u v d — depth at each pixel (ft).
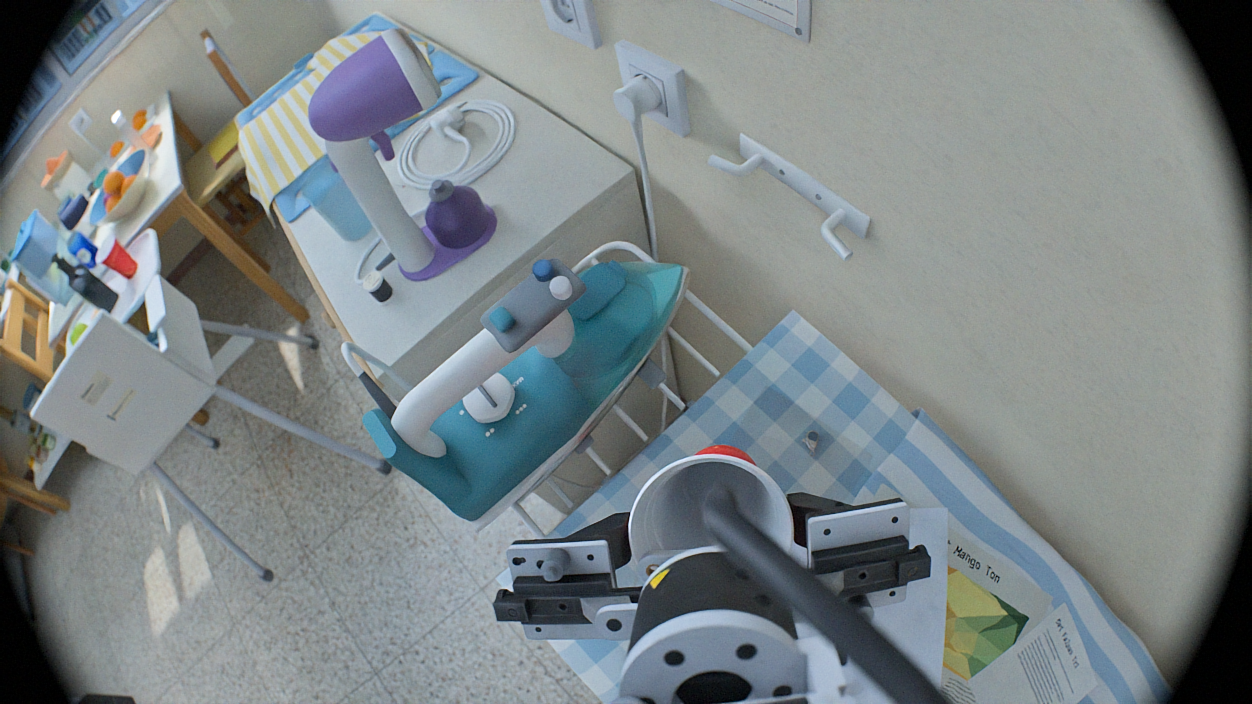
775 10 1.090
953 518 1.382
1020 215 0.944
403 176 2.432
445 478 1.409
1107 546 1.223
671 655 0.474
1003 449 1.488
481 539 4.499
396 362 2.031
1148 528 1.016
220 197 6.127
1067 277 0.922
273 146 2.783
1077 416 1.113
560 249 2.271
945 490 1.416
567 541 0.758
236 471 5.161
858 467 1.505
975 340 1.324
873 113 1.112
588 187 2.226
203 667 4.216
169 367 3.013
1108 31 0.515
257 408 3.810
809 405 1.609
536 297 1.356
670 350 3.712
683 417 1.662
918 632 1.266
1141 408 0.891
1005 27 0.684
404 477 4.842
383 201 1.830
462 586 4.344
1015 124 0.812
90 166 4.613
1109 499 1.131
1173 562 0.953
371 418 1.294
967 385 1.473
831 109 1.212
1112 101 0.593
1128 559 1.147
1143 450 0.936
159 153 4.081
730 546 0.265
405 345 2.046
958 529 1.366
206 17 4.697
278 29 5.563
